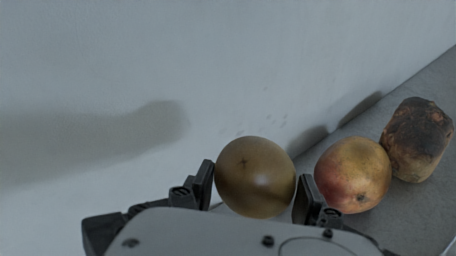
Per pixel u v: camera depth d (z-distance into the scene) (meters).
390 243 0.452
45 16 0.208
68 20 0.221
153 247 0.088
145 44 0.276
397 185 0.524
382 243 0.454
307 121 0.541
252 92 0.406
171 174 0.410
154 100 0.321
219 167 0.170
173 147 0.381
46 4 0.204
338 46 0.459
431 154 0.461
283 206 0.178
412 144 0.481
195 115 0.371
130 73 0.285
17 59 0.213
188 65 0.320
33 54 0.219
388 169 0.441
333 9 0.400
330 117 0.586
